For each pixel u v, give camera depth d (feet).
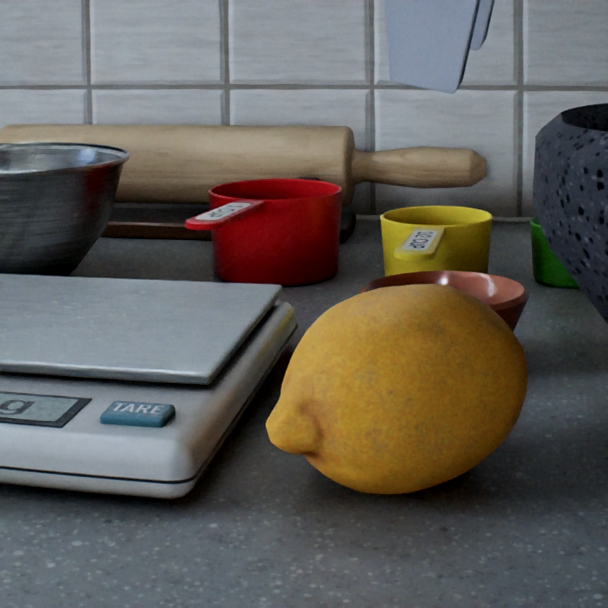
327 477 1.520
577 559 1.259
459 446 1.387
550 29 3.081
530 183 3.134
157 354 1.665
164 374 1.591
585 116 1.804
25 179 2.376
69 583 1.228
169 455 1.398
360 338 1.394
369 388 1.365
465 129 3.148
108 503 1.440
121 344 1.708
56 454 1.420
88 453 1.414
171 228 2.989
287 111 3.224
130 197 3.039
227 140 2.974
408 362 1.371
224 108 3.253
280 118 3.230
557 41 3.082
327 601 1.191
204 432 1.475
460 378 1.381
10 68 3.346
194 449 1.425
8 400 1.537
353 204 3.222
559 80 3.092
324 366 1.395
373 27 3.160
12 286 2.048
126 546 1.321
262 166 2.939
